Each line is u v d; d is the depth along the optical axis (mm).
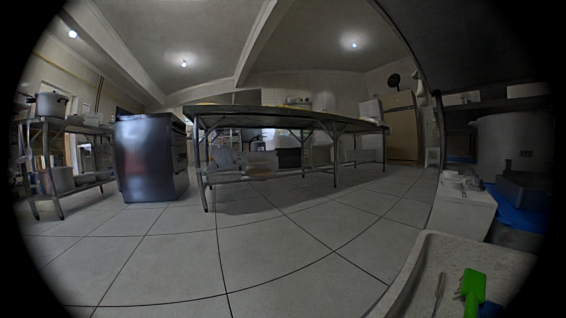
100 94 1456
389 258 339
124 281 159
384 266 309
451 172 272
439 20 102
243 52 2353
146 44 1267
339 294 242
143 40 1147
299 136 3185
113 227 397
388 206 781
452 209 150
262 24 1349
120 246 297
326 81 3402
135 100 3069
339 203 975
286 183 1694
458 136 1492
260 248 509
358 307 183
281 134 3329
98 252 203
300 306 217
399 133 2239
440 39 150
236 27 1574
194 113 778
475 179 143
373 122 1652
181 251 408
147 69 1972
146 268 252
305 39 2045
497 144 155
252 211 913
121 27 684
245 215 846
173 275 269
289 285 301
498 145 152
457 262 91
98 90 1349
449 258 107
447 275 88
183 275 283
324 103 3171
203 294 228
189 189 1383
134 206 726
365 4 980
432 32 142
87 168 1269
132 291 143
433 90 442
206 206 840
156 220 613
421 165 2096
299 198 1157
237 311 192
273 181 1821
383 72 2737
